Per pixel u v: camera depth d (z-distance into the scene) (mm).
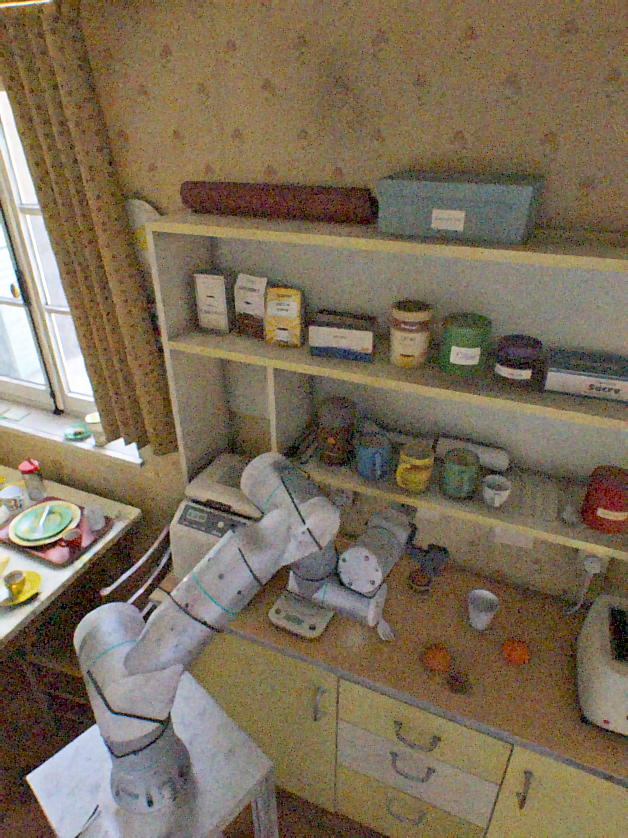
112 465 2114
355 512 1713
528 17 988
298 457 1443
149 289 1636
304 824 1806
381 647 1405
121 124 1420
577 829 1282
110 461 2107
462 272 1230
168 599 880
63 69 1251
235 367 1624
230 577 855
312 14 1126
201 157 1372
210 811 1048
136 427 1839
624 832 1220
